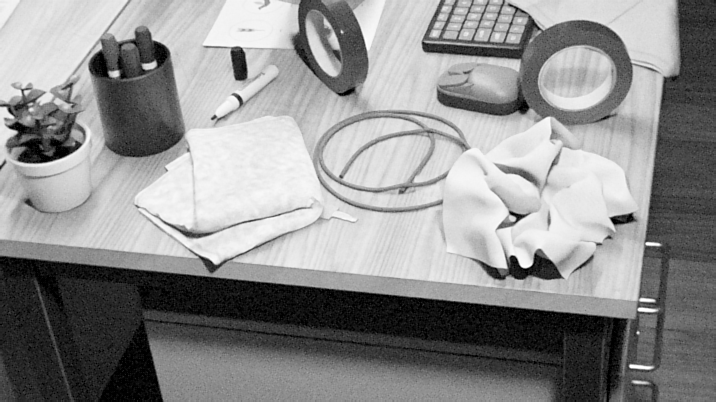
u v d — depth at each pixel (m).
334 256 1.281
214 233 1.309
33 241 1.340
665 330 2.222
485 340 1.394
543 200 1.292
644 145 1.389
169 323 1.484
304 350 1.458
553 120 1.282
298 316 1.448
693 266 2.347
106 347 2.130
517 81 1.455
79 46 1.697
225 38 1.638
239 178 1.343
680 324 2.230
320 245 1.297
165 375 1.539
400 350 1.422
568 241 1.195
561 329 1.399
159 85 1.405
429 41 1.569
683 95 2.790
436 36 1.572
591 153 1.299
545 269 1.241
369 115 1.469
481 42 1.557
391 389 1.463
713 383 2.115
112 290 2.134
